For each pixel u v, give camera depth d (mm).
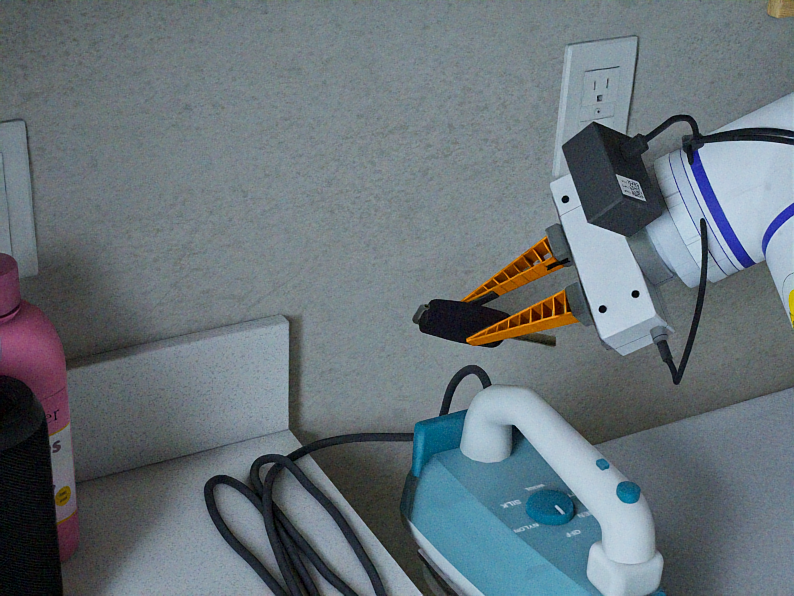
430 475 1001
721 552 1013
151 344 1025
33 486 811
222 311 1051
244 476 1053
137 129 951
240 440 1091
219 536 988
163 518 1003
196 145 978
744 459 1120
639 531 858
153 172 971
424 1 1015
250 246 1037
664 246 977
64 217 954
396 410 1181
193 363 1037
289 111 1002
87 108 927
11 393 821
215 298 1043
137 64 930
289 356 1100
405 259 1113
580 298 1023
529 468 1001
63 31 895
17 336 857
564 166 1143
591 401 1294
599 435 1320
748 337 1362
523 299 1195
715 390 1374
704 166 966
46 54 897
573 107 1120
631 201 912
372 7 997
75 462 1026
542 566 910
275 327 1059
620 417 1324
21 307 881
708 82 1186
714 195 958
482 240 1143
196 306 1038
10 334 855
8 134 902
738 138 953
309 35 982
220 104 973
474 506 963
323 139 1026
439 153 1083
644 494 1072
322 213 1055
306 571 949
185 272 1020
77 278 979
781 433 1156
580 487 887
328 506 1015
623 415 1324
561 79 1108
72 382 994
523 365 1230
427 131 1068
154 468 1057
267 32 965
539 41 1081
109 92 929
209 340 1035
